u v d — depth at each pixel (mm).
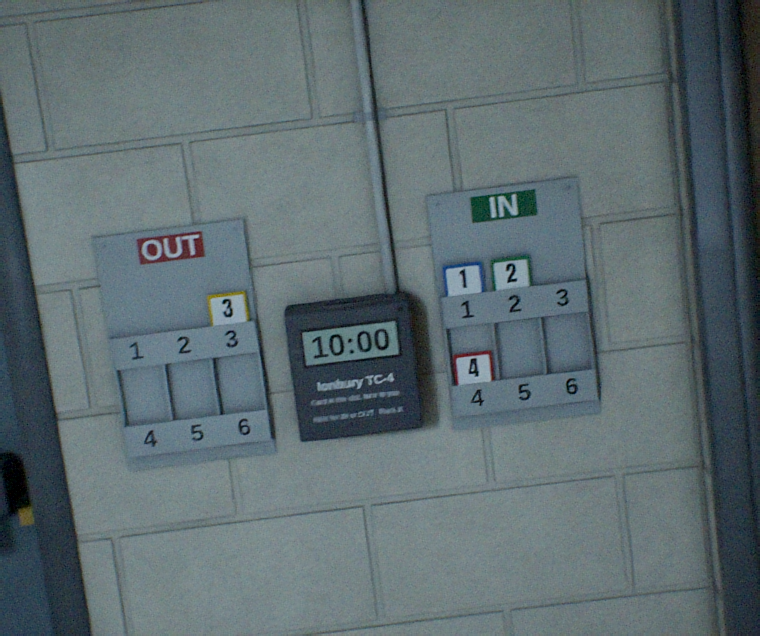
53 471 2587
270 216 2515
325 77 2471
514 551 2634
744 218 2362
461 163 2502
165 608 2645
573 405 2579
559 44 2468
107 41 2456
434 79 2475
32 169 2494
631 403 2585
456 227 2517
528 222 2517
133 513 2610
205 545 2624
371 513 2620
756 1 2213
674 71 2437
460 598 2649
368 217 2518
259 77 2470
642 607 2657
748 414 2423
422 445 2595
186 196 2506
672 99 2479
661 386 2580
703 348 2438
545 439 2595
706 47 2323
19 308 2532
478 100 2486
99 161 2493
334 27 2456
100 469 2594
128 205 2508
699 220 2374
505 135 2494
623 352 2568
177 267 2523
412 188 2509
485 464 2604
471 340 2555
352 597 2645
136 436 2562
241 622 2652
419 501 2614
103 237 2512
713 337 2411
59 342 2551
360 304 2475
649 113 2491
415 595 2646
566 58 2472
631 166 2507
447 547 2631
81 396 2569
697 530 2631
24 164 2493
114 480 2598
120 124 2481
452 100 2484
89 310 2541
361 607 2649
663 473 2610
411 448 2595
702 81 2333
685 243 2513
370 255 2531
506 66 2473
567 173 2508
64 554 2616
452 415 2580
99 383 2565
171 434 2562
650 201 2519
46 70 2463
